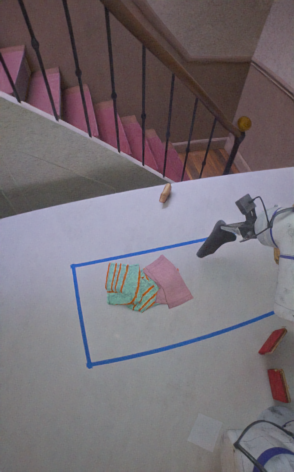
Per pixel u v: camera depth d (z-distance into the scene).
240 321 0.872
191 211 1.122
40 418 0.689
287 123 1.501
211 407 0.716
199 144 2.386
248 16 1.347
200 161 2.385
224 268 0.983
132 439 0.665
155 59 1.510
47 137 0.945
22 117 0.824
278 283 0.474
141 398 0.738
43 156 1.026
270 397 0.721
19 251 1.016
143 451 0.647
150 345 0.834
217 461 0.631
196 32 1.379
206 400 0.729
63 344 0.829
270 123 1.682
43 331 0.850
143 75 0.821
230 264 0.991
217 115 1.052
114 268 0.978
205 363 0.797
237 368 0.782
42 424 0.680
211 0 1.233
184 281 0.956
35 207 1.314
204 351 0.820
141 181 1.364
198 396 0.738
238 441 0.476
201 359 0.805
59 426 0.679
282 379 0.676
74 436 0.666
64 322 0.871
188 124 2.141
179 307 0.905
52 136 0.948
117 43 1.351
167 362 0.803
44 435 0.663
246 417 0.692
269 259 1.000
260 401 0.716
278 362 0.783
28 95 1.180
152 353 0.819
